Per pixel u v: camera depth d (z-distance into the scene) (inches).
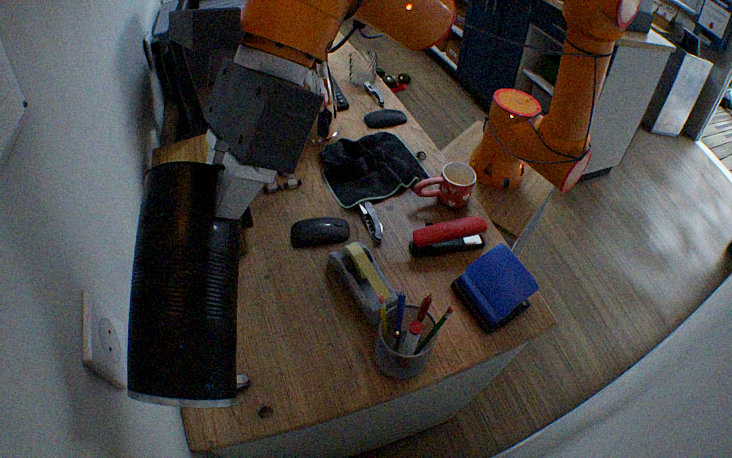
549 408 47.51
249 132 10.10
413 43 14.22
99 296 14.88
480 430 46.15
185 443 19.13
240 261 27.90
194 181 12.24
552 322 25.09
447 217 31.08
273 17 9.72
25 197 10.00
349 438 31.64
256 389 21.95
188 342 10.71
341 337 24.45
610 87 55.91
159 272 11.10
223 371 11.36
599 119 61.72
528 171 38.94
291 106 10.03
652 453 5.64
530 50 71.42
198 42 7.91
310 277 27.25
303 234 28.63
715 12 66.33
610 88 56.11
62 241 12.44
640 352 51.98
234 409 21.01
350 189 32.57
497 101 32.19
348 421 25.39
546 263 63.89
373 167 33.77
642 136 93.12
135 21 30.12
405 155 35.59
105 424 11.29
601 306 58.10
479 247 29.01
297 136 10.59
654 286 60.37
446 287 26.97
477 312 25.01
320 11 10.00
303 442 26.87
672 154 89.12
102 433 10.76
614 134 67.40
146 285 11.02
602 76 22.14
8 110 8.70
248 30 9.97
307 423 20.80
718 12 65.27
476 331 24.79
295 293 26.40
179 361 10.40
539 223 69.76
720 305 24.42
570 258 64.62
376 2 11.46
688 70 76.03
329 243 29.05
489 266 25.27
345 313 25.56
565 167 28.96
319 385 22.34
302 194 32.28
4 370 6.68
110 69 21.86
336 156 33.57
